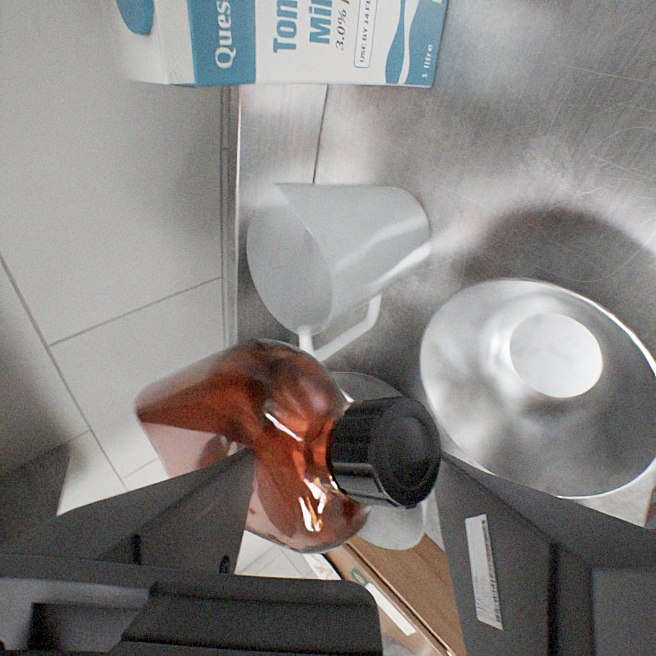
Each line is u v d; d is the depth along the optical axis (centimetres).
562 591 5.3
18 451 36.8
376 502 10.1
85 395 39.3
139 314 38.5
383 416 10.1
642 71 18.5
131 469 53.7
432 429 11.2
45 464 38.5
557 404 29.3
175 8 13.6
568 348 27.3
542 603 5.6
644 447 20.7
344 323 47.3
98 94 23.9
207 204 36.4
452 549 9.9
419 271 35.7
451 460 10.8
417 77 25.3
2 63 19.9
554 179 23.8
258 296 46.6
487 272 30.6
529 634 5.9
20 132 22.1
